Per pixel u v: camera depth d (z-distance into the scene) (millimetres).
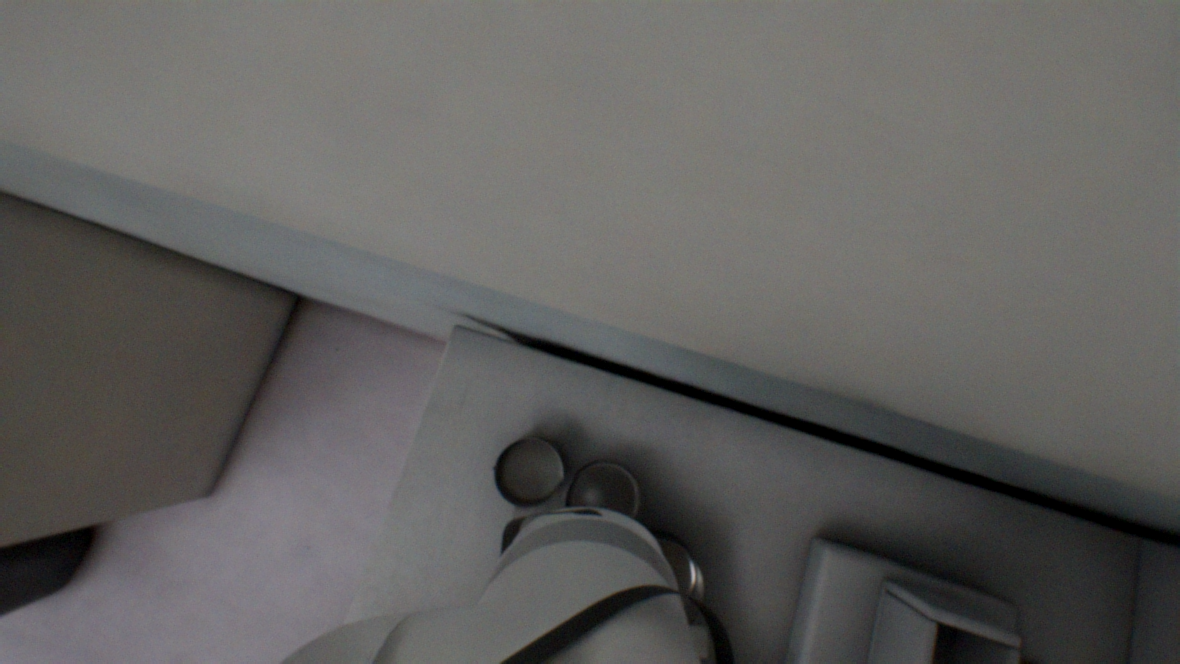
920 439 311
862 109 53
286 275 655
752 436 414
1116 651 393
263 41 77
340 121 98
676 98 60
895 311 108
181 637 1198
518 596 135
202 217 318
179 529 1236
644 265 131
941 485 410
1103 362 101
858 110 53
